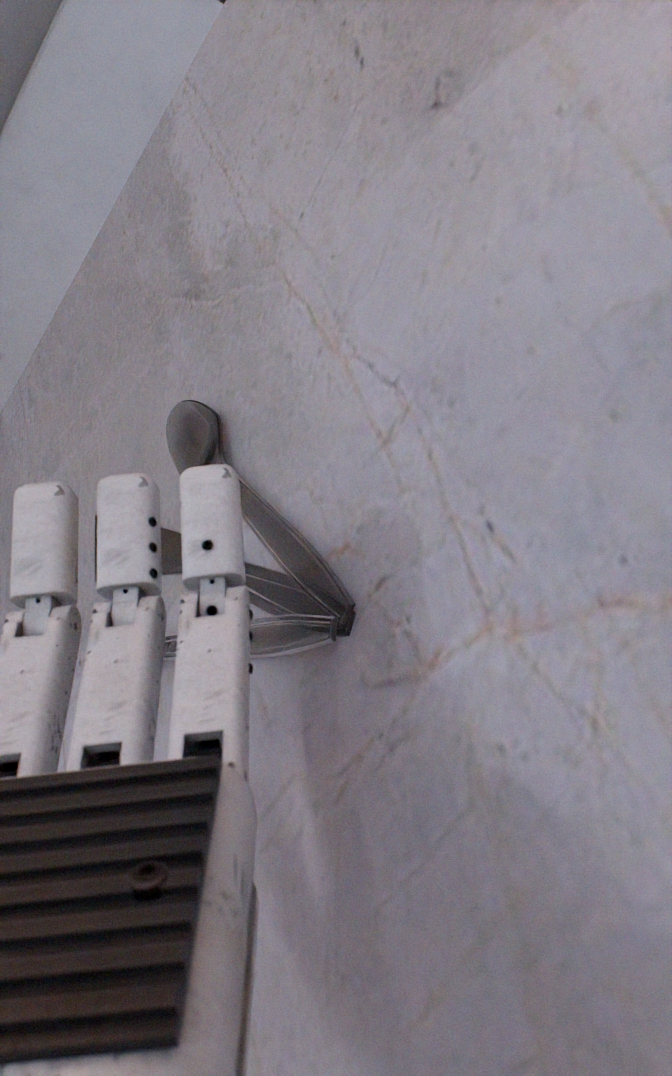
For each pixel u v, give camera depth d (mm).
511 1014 209
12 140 605
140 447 432
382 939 244
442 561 259
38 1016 115
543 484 237
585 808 207
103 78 596
